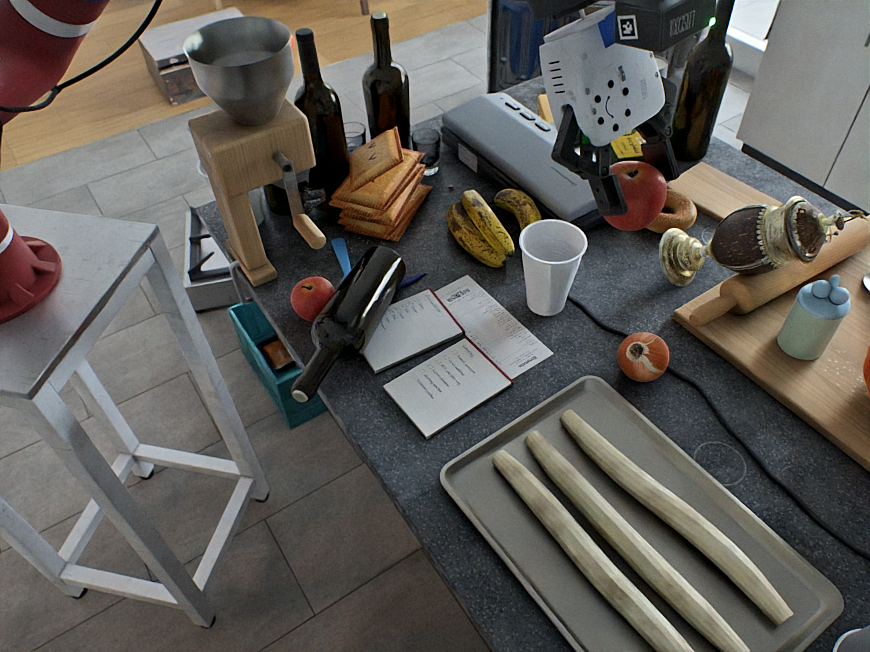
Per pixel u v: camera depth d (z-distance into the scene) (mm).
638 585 774
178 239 2615
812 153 2510
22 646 1641
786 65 2450
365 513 1837
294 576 1731
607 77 600
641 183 649
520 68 2599
